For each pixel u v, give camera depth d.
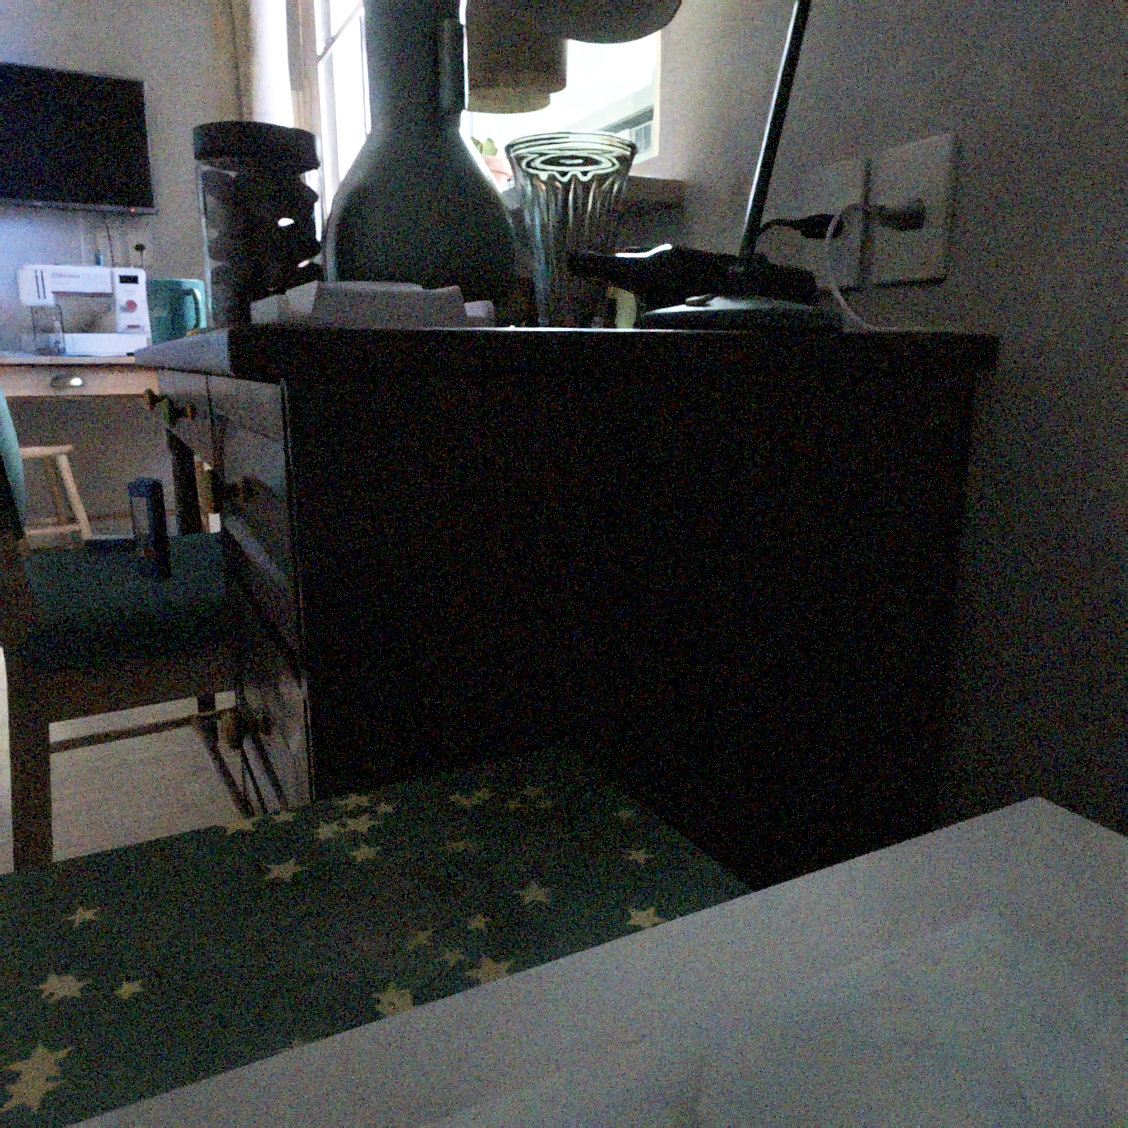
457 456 0.545
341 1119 0.163
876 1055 0.174
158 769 1.630
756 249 1.015
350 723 0.546
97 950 0.351
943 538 0.760
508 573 0.576
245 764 0.902
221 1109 0.165
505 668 0.589
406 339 0.505
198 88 3.172
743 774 0.706
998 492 0.770
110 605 0.910
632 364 0.575
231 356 0.467
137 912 0.375
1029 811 0.272
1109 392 0.677
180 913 0.374
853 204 0.780
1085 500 0.702
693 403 0.616
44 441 3.037
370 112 0.733
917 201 0.798
